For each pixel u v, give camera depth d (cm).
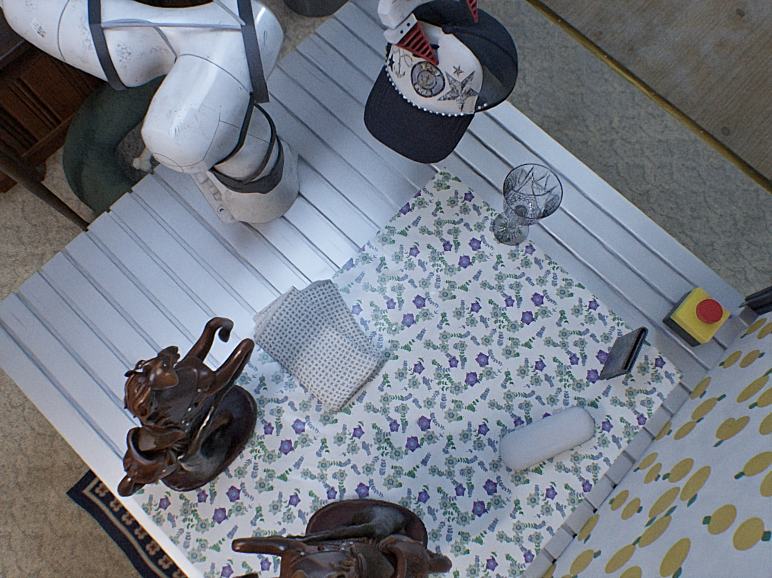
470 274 112.0
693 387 107.5
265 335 106.3
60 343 107.7
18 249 190.8
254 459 103.0
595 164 201.6
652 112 206.9
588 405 106.3
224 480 102.1
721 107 207.9
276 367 107.1
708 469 80.1
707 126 205.9
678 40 214.4
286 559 74.5
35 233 192.2
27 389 105.4
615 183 200.0
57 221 193.4
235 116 80.9
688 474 83.9
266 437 104.0
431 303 110.5
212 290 110.5
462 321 109.7
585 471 103.4
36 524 170.4
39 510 171.3
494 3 217.0
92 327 109.6
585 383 107.2
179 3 196.7
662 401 106.7
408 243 113.3
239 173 97.5
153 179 115.8
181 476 100.4
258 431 104.2
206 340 82.6
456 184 116.5
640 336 99.1
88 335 108.0
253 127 91.8
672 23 216.2
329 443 103.9
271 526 100.4
